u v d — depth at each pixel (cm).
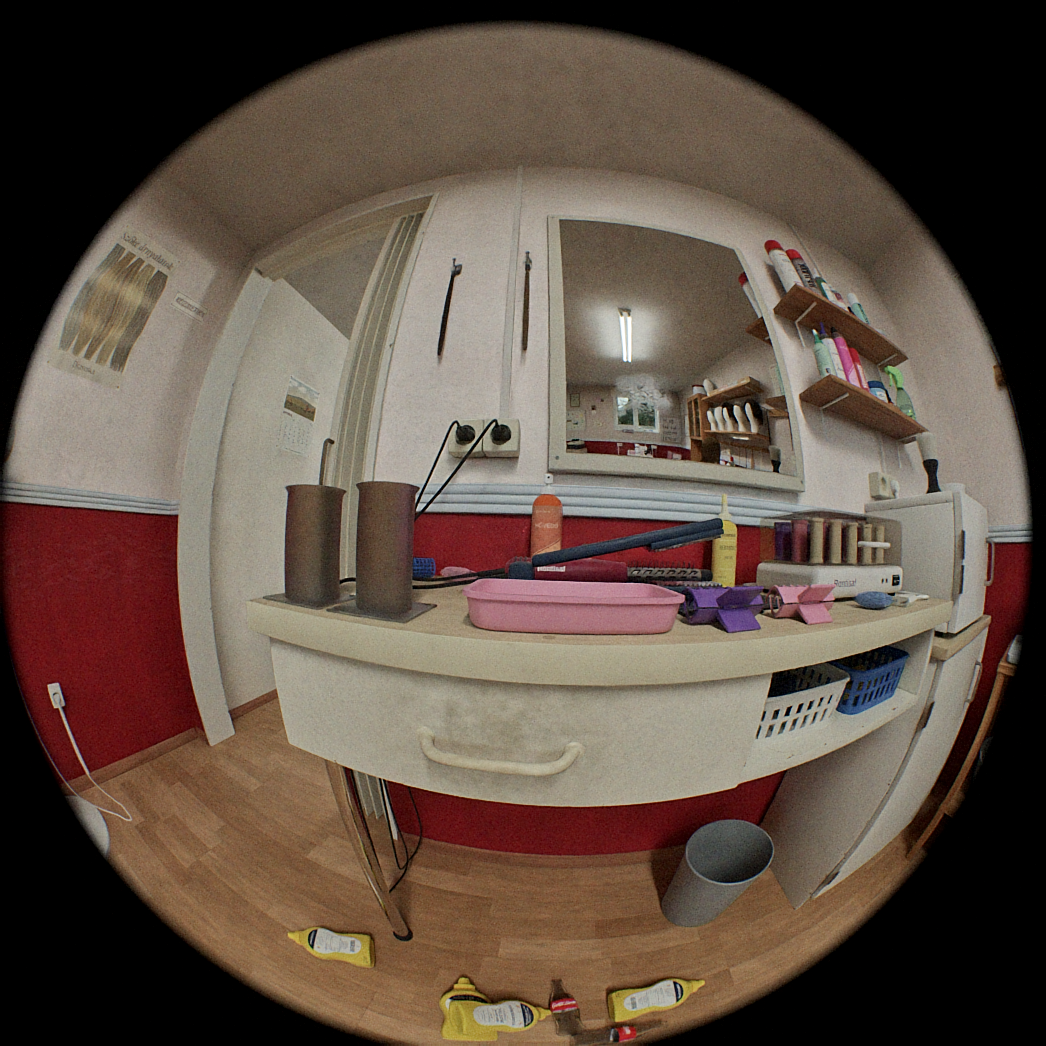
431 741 23.0
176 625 76.8
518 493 62.1
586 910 41.8
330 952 16.8
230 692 102.8
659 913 35.9
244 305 81.6
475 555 63.8
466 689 24.0
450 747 24.1
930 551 24.3
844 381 40.4
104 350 26.6
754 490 57.6
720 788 21.3
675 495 58.6
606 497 60.5
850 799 25.3
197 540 84.4
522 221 63.9
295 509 27.5
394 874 50.8
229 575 111.7
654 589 30.4
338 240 78.9
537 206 63.6
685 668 21.1
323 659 25.5
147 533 65.8
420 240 66.3
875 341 40.3
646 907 39.1
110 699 36.2
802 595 23.5
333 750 25.4
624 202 60.7
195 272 52.6
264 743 92.5
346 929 27.0
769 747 25.4
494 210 65.0
